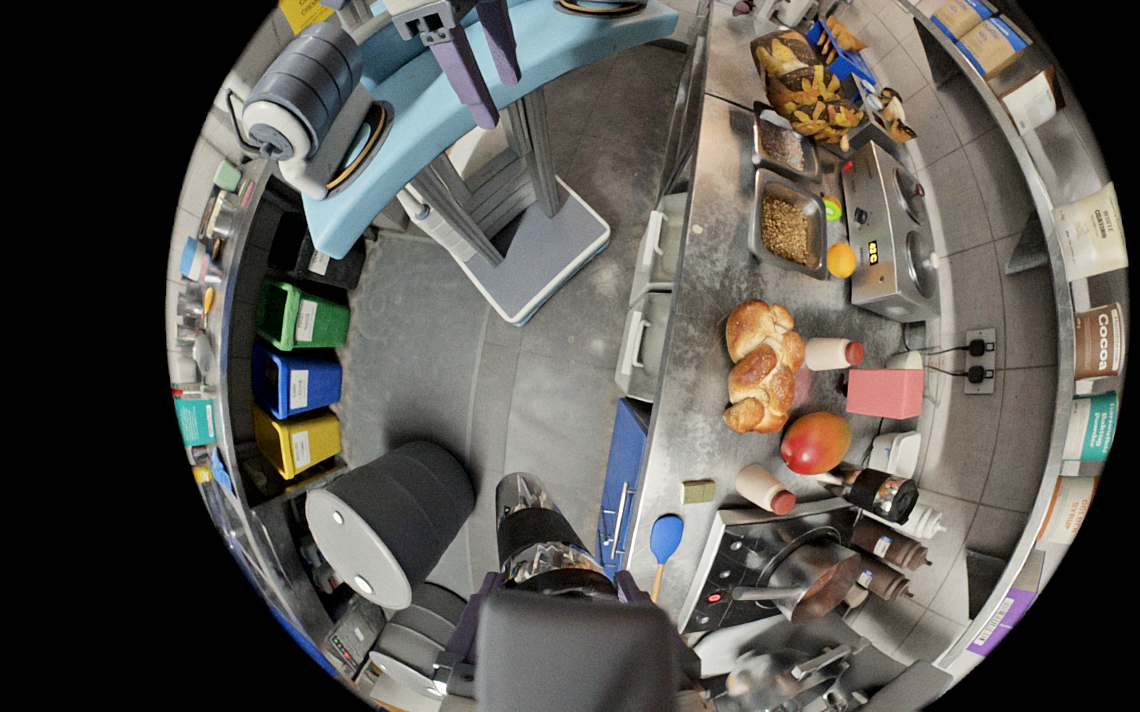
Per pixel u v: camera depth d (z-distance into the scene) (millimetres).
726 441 439
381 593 324
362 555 347
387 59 158
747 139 534
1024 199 215
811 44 725
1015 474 169
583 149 1417
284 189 528
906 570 319
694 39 1219
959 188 421
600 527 965
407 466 758
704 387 444
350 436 941
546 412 1217
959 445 353
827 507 407
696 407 437
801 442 388
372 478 564
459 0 62
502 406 1180
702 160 501
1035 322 208
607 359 1303
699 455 428
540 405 1216
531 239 1084
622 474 762
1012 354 265
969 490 274
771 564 360
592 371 1283
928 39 270
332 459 868
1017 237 255
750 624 356
